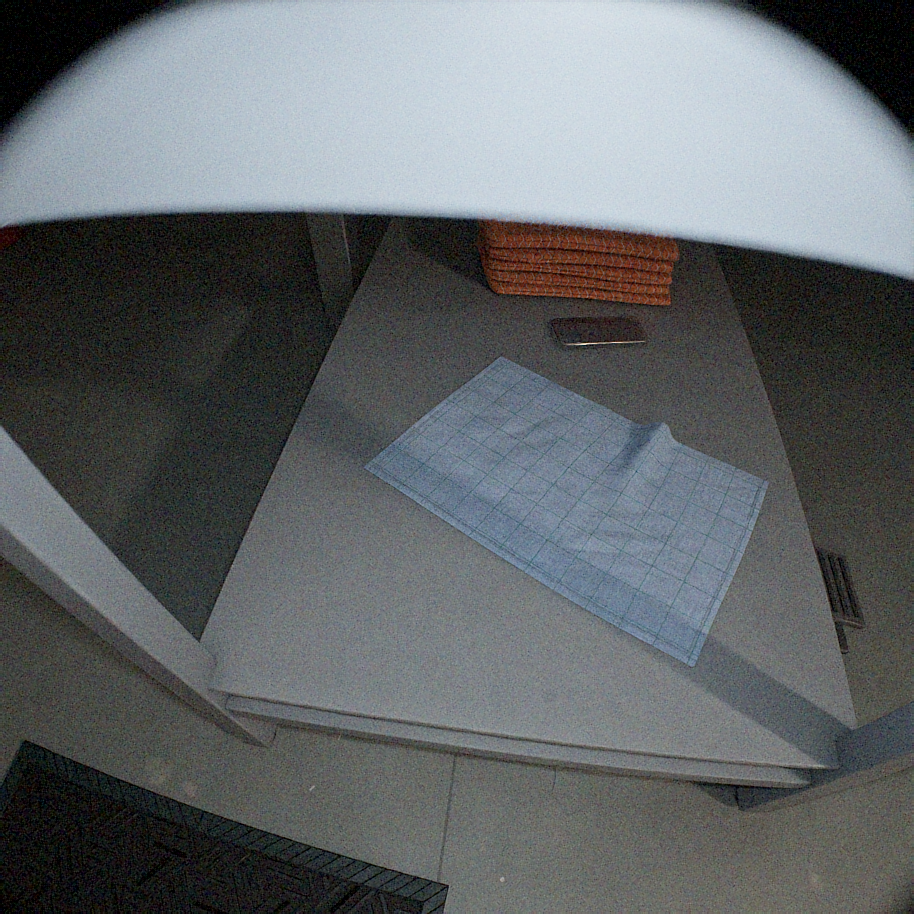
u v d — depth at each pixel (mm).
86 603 344
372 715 503
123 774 681
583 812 661
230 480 987
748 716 496
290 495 657
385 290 929
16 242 1665
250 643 543
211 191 115
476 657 535
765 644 540
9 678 755
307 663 531
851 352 1235
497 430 721
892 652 778
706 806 661
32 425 1087
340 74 92
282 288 1378
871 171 89
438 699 510
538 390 768
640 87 88
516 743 533
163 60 91
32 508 285
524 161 102
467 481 668
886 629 801
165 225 1644
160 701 743
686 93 87
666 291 881
